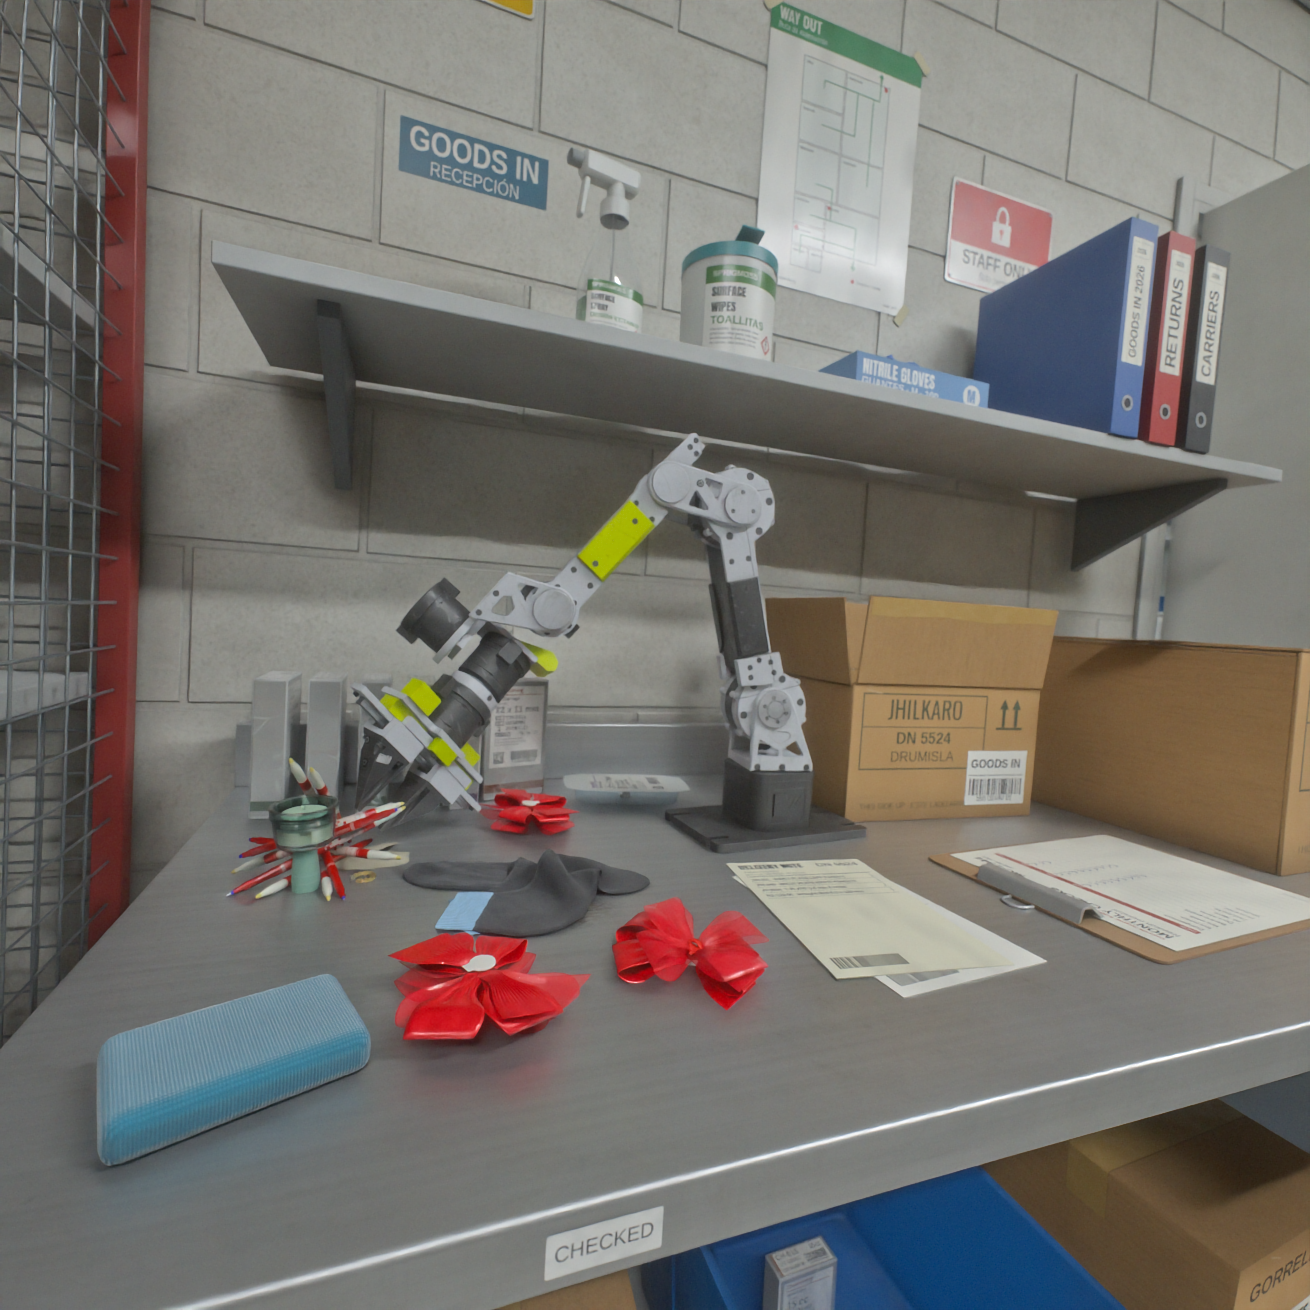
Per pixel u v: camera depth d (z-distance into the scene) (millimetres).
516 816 711
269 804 713
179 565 821
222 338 823
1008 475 1145
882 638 817
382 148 873
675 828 770
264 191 829
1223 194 1405
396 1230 258
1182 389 1006
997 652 872
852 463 1148
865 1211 1030
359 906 525
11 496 563
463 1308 259
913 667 839
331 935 477
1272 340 1264
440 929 496
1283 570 1231
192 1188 272
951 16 1161
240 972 424
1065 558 1334
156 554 813
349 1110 316
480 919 505
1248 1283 705
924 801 864
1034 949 523
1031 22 1221
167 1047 320
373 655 904
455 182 901
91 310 720
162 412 806
